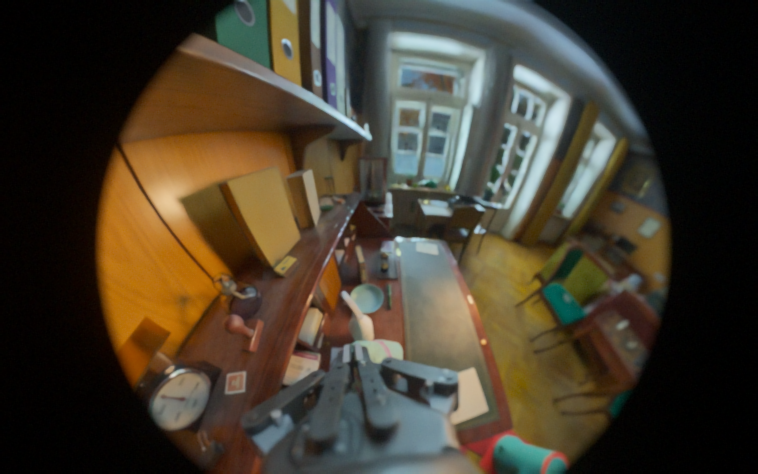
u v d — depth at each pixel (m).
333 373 0.077
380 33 0.645
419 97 1.348
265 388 0.118
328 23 0.121
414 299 0.603
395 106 1.454
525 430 0.386
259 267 0.301
